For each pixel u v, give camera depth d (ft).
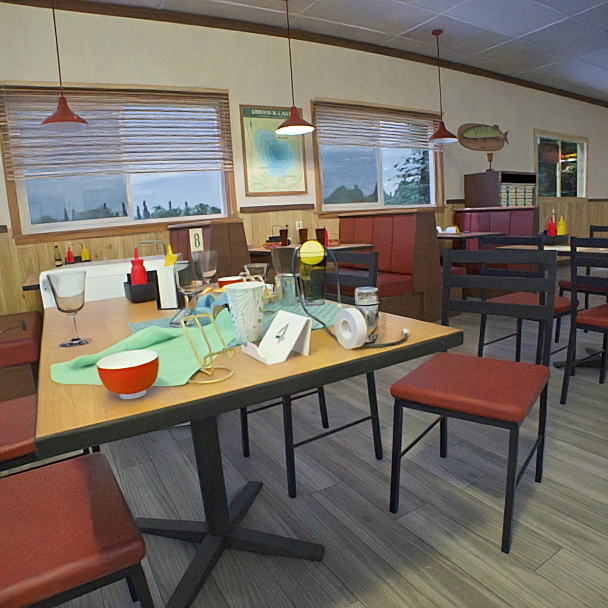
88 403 2.000
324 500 5.091
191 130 12.406
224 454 6.307
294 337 2.498
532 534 4.172
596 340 10.194
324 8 12.203
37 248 10.925
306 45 13.927
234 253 9.655
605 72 18.630
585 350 9.390
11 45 9.895
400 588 3.692
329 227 15.384
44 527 2.463
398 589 3.683
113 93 11.238
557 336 10.226
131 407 1.934
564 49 15.823
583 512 4.392
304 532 4.549
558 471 5.182
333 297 6.130
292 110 11.861
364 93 15.336
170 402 1.972
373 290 2.588
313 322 3.297
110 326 3.687
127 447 6.621
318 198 14.945
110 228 11.719
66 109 8.998
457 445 6.081
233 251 9.637
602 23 13.540
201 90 12.230
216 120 12.686
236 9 11.892
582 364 8.433
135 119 11.509
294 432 6.873
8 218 10.470
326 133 14.542
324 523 4.675
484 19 13.202
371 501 5.002
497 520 4.446
